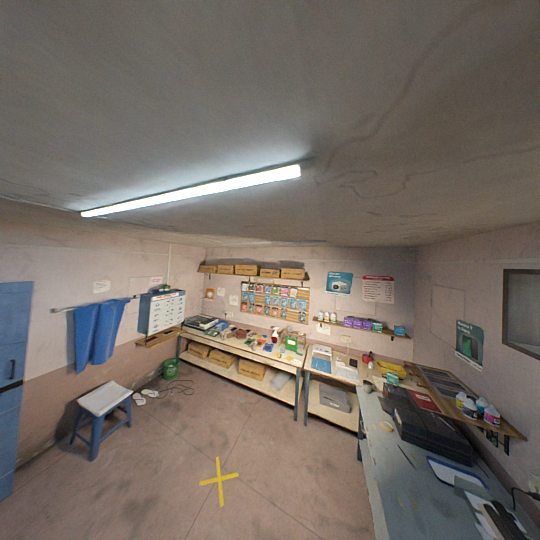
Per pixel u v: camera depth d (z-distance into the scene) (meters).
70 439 1.558
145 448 1.507
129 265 2.028
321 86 0.227
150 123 0.300
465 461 0.951
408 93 0.231
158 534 1.041
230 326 2.796
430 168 0.403
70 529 1.047
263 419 1.828
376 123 0.282
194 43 0.187
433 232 1.118
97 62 0.208
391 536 0.693
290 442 1.604
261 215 0.866
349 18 0.163
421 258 1.769
